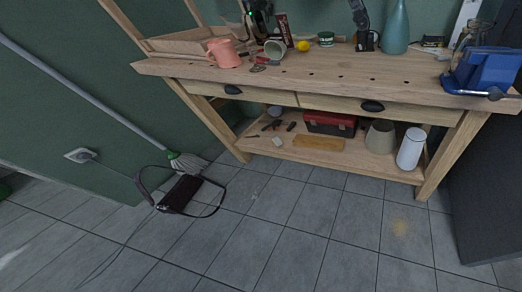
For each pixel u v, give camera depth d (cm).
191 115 129.8
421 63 65.3
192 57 71.1
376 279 78.2
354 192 111.3
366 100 61.6
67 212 104.1
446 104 49.2
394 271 80.2
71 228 97.0
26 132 70.5
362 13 66.8
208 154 138.9
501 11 73.3
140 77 100.5
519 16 69.8
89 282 78.8
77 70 79.9
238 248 88.3
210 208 104.6
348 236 91.7
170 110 116.7
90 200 109.8
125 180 100.4
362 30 71.4
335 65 65.1
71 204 108.0
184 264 83.5
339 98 63.9
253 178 120.7
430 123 62.1
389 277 78.6
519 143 58.5
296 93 69.1
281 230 94.5
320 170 125.1
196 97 88.9
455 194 99.4
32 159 72.5
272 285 77.1
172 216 101.3
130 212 103.5
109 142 92.4
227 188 114.9
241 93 75.1
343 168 104.1
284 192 112.0
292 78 56.4
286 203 106.3
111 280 79.3
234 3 98.5
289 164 129.8
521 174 55.6
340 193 110.9
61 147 78.7
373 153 106.5
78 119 82.1
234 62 65.0
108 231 95.5
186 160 115.6
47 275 81.0
